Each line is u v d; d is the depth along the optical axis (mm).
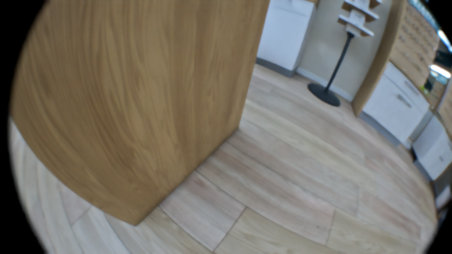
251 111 878
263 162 621
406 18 400
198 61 274
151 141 268
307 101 1143
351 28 802
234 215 436
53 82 61
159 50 185
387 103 904
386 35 707
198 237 359
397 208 435
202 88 335
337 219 439
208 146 537
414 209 382
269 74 1416
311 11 927
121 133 193
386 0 489
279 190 530
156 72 203
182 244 329
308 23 1029
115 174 206
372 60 1049
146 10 125
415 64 597
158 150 300
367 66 1129
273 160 637
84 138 129
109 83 139
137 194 287
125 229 301
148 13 131
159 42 176
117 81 150
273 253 345
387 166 725
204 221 403
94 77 115
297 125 862
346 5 715
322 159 687
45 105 57
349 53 1201
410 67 674
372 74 1007
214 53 302
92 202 160
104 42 104
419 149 790
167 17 159
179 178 453
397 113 852
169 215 389
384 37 756
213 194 480
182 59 236
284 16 1089
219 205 454
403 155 907
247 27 345
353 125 1043
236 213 442
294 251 349
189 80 283
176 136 338
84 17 60
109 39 108
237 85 489
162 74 216
